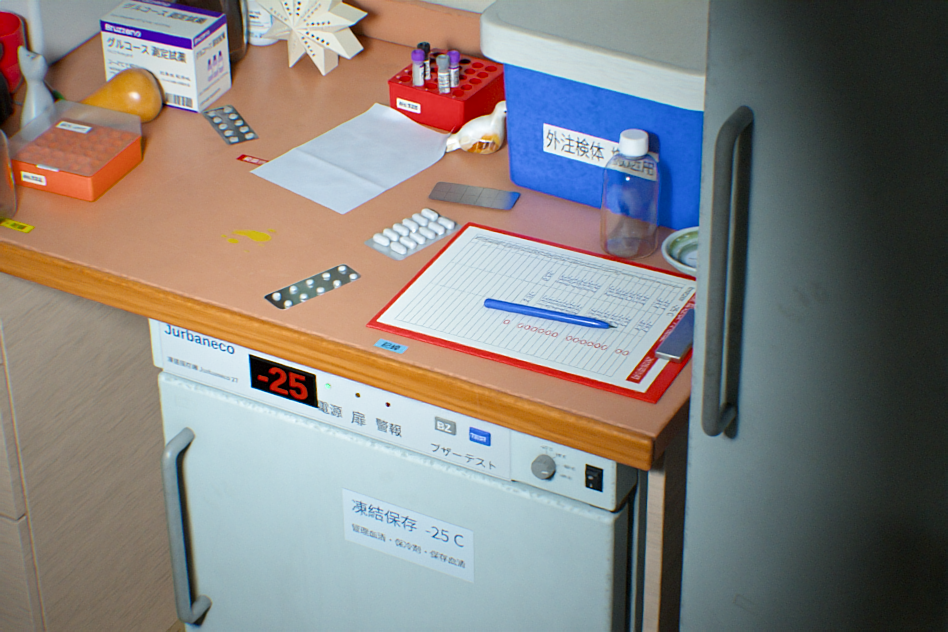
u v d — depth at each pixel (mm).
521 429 2274
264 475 2538
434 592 2496
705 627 2233
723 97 1926
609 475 2288
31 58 2674
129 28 2752
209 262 2485
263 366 2452
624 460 2227
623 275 2443
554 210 2567
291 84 2832
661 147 2474
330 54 2851
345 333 2365
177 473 2609
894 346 1964
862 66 1847
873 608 2117
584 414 2241
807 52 1866
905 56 1823
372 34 2931
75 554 2916
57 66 2884
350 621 2587
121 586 3034
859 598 2120
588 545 2349
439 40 2884
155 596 3118
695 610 2228
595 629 2403
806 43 1862
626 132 2432
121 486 2972
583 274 2446
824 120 1889
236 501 2582
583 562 2364
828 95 1876
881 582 2097
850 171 1901
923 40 1809
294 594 2612
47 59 2871
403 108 2743
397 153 2680
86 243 2522
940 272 1905
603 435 2225
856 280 1950
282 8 2823
